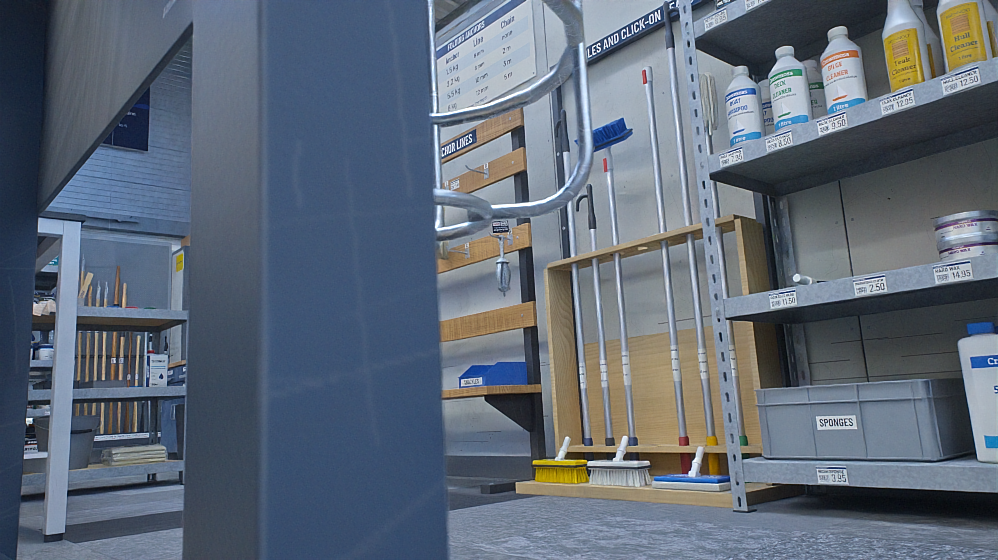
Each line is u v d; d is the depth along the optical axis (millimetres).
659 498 2048
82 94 446
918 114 1721
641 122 2650
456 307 3395
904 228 1953
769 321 2066
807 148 1909
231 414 138
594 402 2679
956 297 1830
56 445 2055
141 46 352
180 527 2137
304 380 135
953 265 1489
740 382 2244
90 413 8085
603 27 2828
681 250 2477
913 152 1931
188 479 152
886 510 1721
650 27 2600
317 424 135
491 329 2900
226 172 150
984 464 1458
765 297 1791
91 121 422
